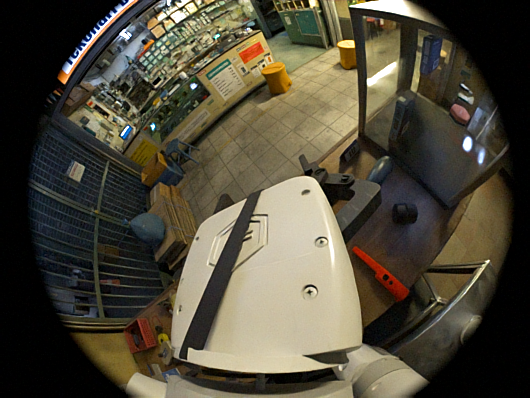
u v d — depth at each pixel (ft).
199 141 8.603
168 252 4.730
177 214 5.828
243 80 7.467
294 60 8.601
